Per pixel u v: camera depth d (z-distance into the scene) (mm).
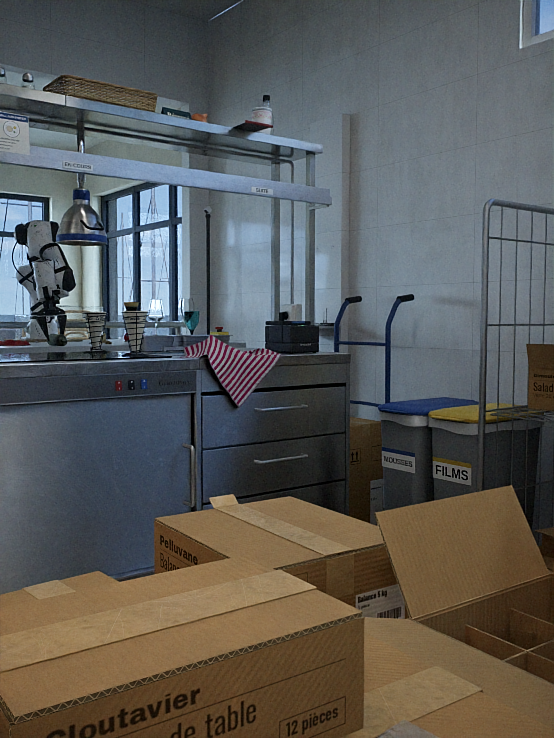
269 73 4380
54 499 2269
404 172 3560
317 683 490
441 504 953
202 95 4891
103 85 2528
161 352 2961
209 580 571
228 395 2611
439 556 910
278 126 4329
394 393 3663
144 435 2446
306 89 4117
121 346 3297
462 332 3318
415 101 3490
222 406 2598
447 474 2742
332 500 2939
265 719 467
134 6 4567
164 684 423
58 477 2273
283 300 4348
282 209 4326
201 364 2532
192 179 2576
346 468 2977
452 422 2697
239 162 4658
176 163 6955
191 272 4906
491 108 3155
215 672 443
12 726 374
